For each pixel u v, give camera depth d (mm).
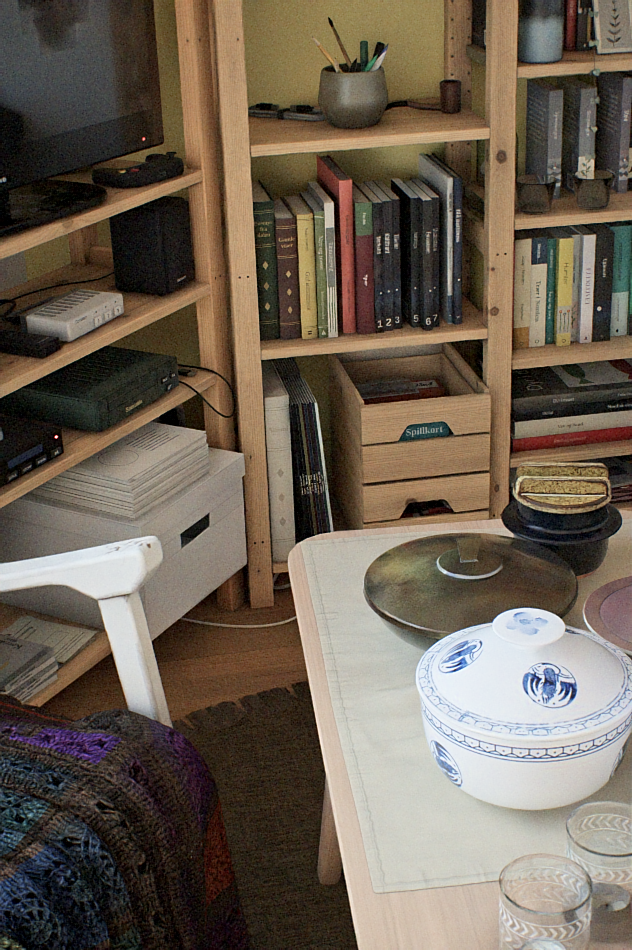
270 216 2585
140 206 2451
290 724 2462
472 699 1380
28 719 1879
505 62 2502
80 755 1601
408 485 2751
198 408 2986
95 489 2439
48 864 1469
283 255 2609
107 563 1668
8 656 2367
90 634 2505
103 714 1778
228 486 2620
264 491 2733
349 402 2776
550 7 2492
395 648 1704
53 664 2388
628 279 2780
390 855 1374
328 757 1518
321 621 1765
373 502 2752
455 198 2619
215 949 1823
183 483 2517
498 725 1357
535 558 1722
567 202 2709
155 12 2675
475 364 3058
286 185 2841
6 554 2581
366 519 2763
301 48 2746
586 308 2763
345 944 1988
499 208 2601
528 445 2822
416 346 2970
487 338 2698
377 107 2549
